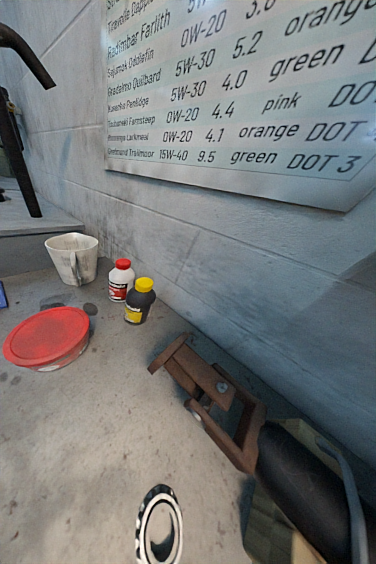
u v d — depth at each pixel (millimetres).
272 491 135
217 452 194
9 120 334
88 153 432
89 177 477
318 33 122
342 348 190
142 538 134
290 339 230
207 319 340
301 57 131
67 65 358
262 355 274
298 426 187
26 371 232
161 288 422
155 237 362
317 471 140
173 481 169
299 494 129
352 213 147
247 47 150
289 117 148
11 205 548
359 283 160
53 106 473
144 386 242
